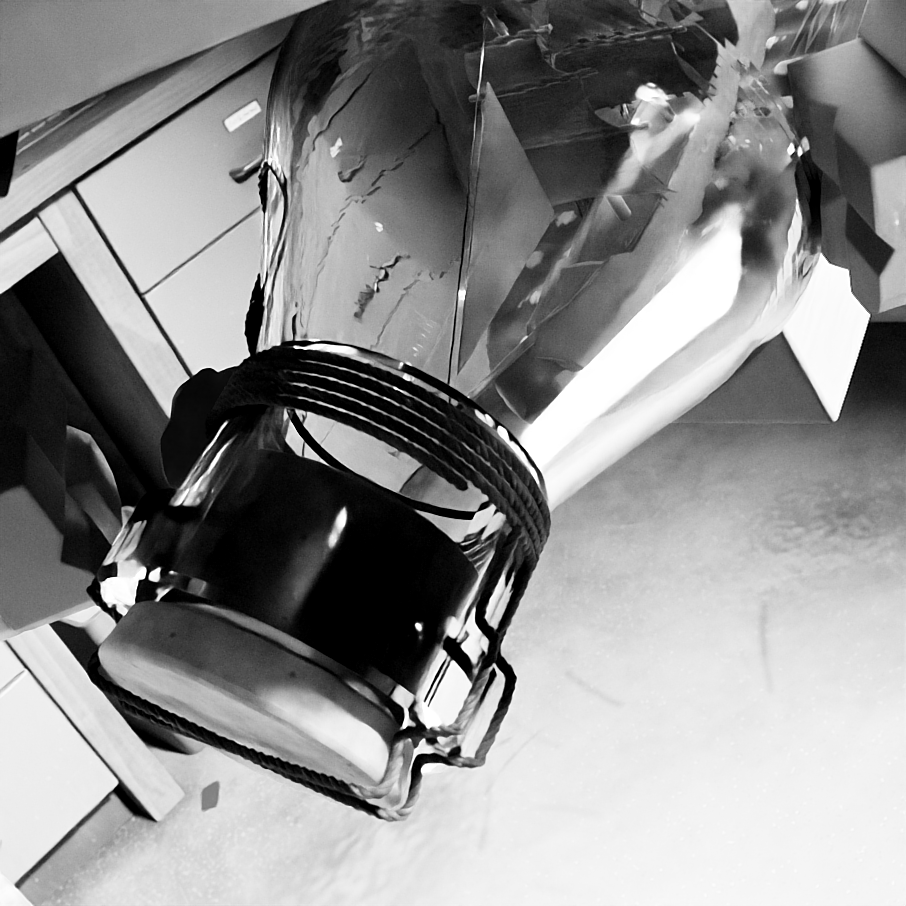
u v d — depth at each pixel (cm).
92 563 10.3
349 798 9.2
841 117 9.6
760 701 146.6
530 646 177.1
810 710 141.4
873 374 192.4
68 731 171.9
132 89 185.1
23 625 10.4
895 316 195.3
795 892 121.3
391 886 149.5
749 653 154.4
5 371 10.6
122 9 6.3
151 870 173.4
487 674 9.0
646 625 168.8
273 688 8.4
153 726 195.4
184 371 180.1
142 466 223.2
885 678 139.6
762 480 183.6
